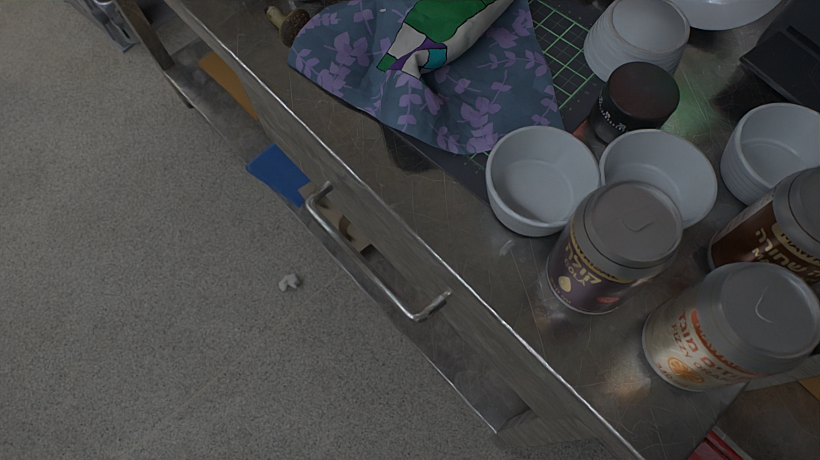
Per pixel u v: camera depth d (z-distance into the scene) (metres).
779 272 0.306
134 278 1.393
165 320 1.343
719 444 0.760
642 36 0.466
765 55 0.465
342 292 1.360
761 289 0.301
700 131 0.477
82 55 1.715
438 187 0.461
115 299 1.370
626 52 0.465
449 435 1.212
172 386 1.275
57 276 1.401
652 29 0.470
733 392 0.384
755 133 0.457
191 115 1.604
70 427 1.244
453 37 0.467
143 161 1.541
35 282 1.396
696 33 0.523
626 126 0.442
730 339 0.294
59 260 1.420
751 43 0.516
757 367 0.293
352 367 1.281
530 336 0.406
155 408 1.256
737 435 0.646
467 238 0.441
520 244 0.437
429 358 1.108
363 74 0.501
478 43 0.519
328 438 1.217
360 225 0.609
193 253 1.417
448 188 0.460
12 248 1.439
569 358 0.398
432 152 0.473
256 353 1.302
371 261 1.201
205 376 1.283
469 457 1.192
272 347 1.307
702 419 0.378
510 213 0.400
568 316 0.411
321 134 0.487
